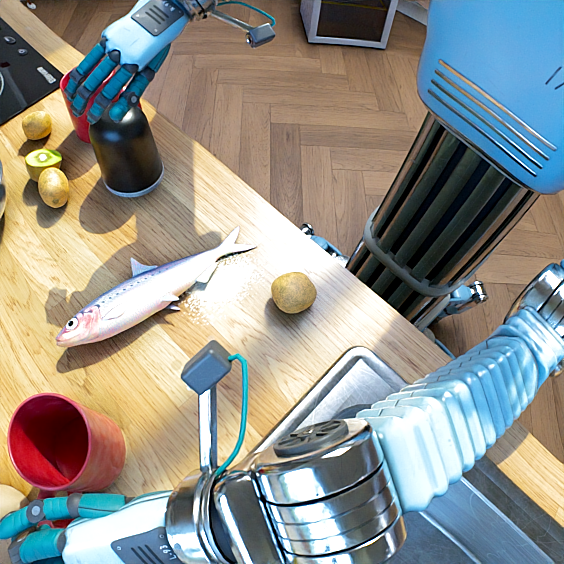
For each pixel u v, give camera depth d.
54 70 0.622
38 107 0.582
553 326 0.333
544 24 0.346
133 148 0.445
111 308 0.398
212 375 0.213
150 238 0.480
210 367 0.211
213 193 0.517
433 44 0.449
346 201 1.680
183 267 0.442
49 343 0.414
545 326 0.329
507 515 0.356
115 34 0.294
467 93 0.450
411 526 0.501
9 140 0.547
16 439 0.290
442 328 1.445
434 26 0.427
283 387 0.410
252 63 2.065
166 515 0.203
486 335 1.443
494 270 1.574
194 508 0.194
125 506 0.215
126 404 0.393
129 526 0.204
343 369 0.419
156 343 0.423
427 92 0.510
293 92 1.972
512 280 1.559
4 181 0.442
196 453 0.377
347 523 0.167
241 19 2.294
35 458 0.314
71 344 0.387
